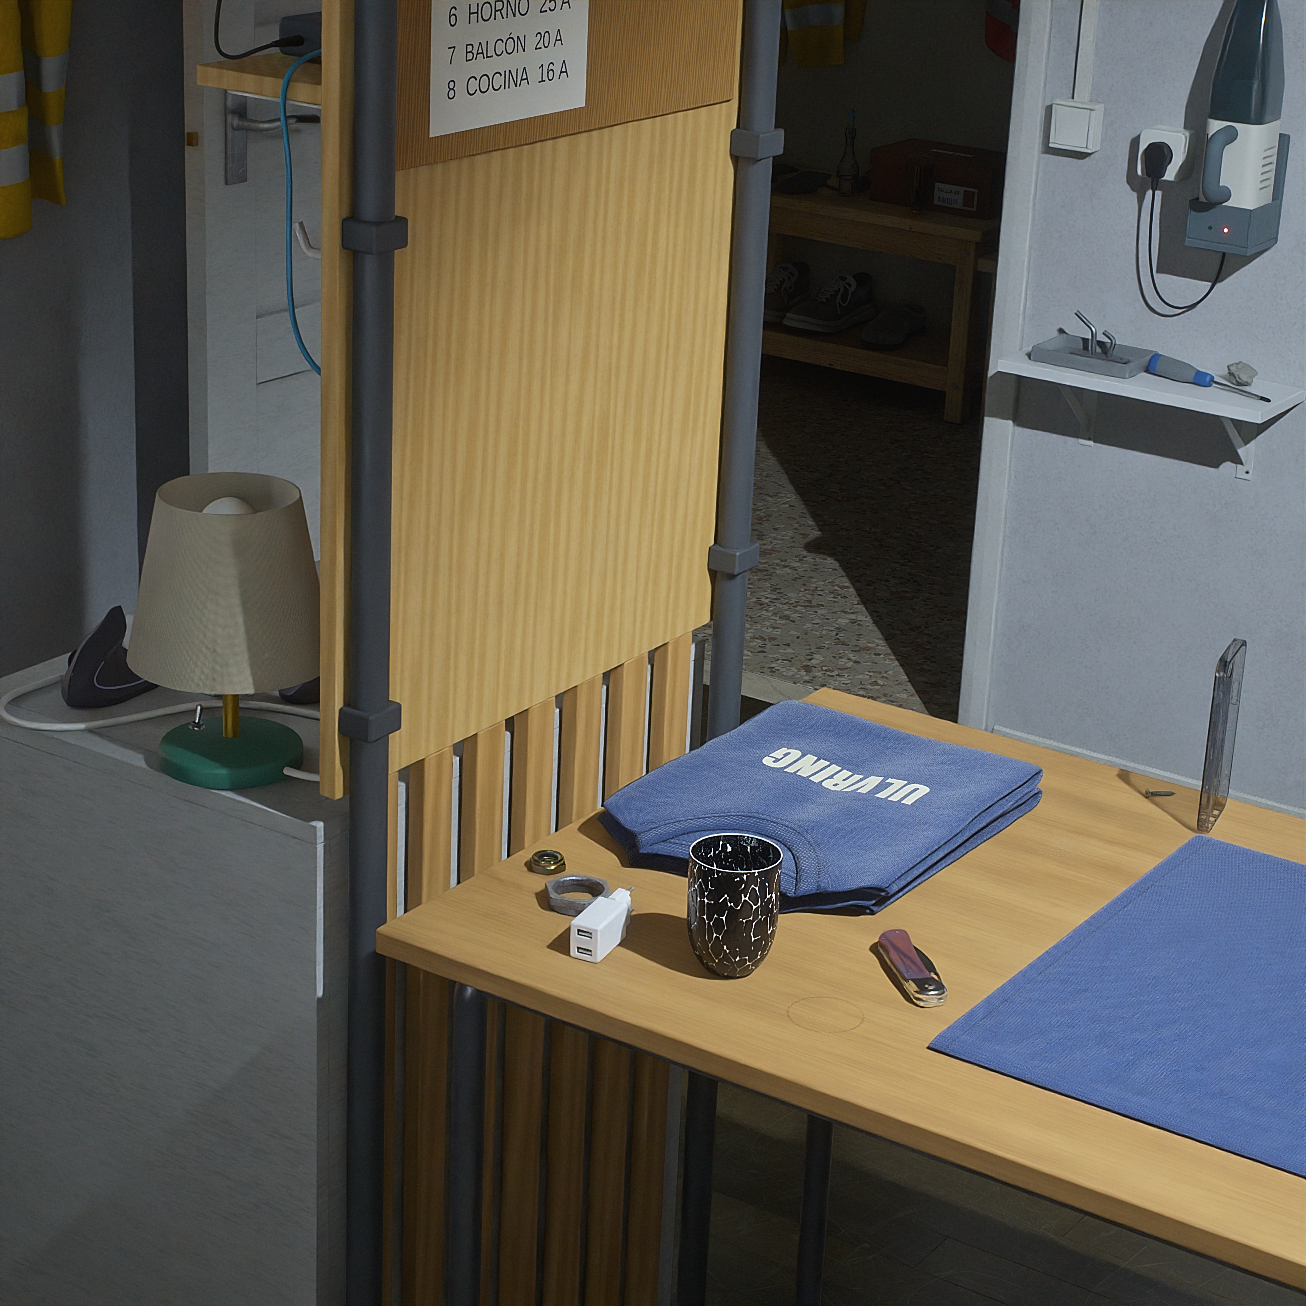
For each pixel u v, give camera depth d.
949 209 6.504
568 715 2.620
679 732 2.777
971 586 4.561
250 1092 2.495
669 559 2.686
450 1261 2.385
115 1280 2.672
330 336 2.202
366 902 2.361
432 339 2.299
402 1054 2.543
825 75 6.878
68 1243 2.697
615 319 2.514
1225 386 4.116
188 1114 2.549
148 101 4.335
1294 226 4.106
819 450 6.302
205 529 2.336
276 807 2.391
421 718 2.409
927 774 2.536
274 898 2.411
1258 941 2.314
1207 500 4.300
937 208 6.521
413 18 2.176
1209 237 4.064
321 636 2.293
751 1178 3.401
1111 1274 3.240
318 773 2.462
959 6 6.629
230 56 2.258
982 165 6.442
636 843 2.395
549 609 2.534
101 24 4.215
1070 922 2.342
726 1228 3.295
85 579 4.464
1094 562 4.437
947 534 5.777
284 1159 2.493
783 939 2.289
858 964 2.254
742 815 2.433
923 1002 2.186
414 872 2.471
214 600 2.345
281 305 4.322
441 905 2.320
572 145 2.398
